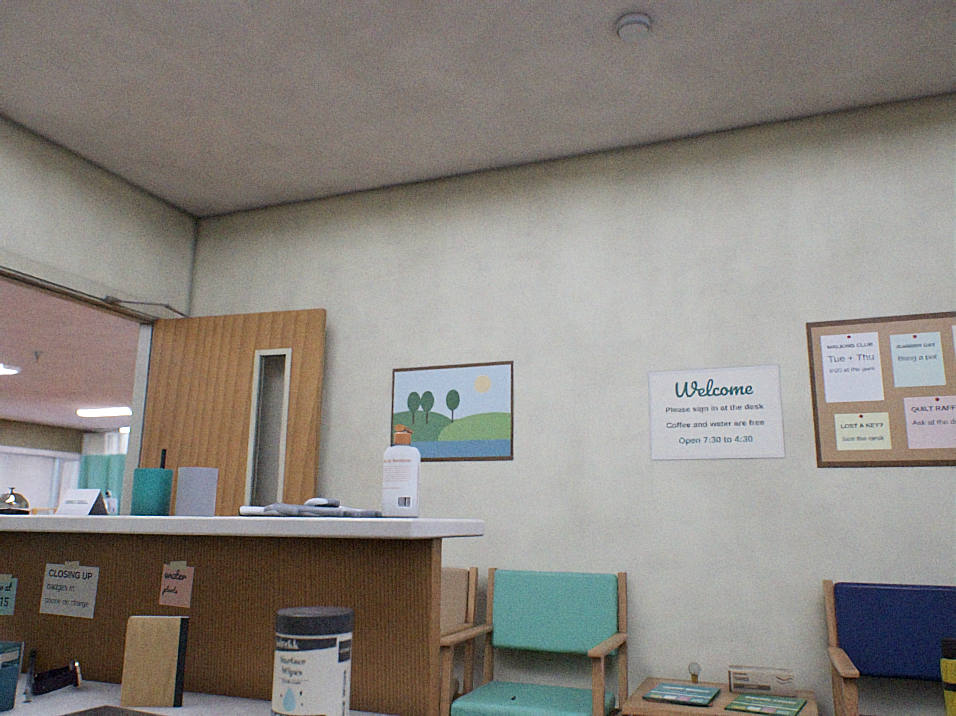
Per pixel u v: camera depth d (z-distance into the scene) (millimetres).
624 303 3284
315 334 3652
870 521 2788
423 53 2745
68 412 14700
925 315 2847
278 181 3798
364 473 3589
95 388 11926
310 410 3579
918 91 2954
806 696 2618
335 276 3865
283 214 4065
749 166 3199
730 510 2969
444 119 3194
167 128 3295
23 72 2894
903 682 2658
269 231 4078
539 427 3317
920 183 2944
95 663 1540
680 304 3194
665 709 2414
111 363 9975
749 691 2657
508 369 3418
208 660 1445
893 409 2826
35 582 1640
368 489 3565
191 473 1596
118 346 8979
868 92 2964
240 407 3683
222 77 2909
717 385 3072
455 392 3492
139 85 2970
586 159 3479
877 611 2627
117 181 3767
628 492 3125
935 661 2530
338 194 3942
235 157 3551
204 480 1603
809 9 2491
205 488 1602
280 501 3525
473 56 2759
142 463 3769
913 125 2994
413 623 1309
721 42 2665
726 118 3163
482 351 3486
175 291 4085
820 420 2909
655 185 3334
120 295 3722
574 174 3487
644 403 3170
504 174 3620
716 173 3245
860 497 2814
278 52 2750
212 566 1482
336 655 1108
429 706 1271
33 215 3322
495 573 3163
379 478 3555
